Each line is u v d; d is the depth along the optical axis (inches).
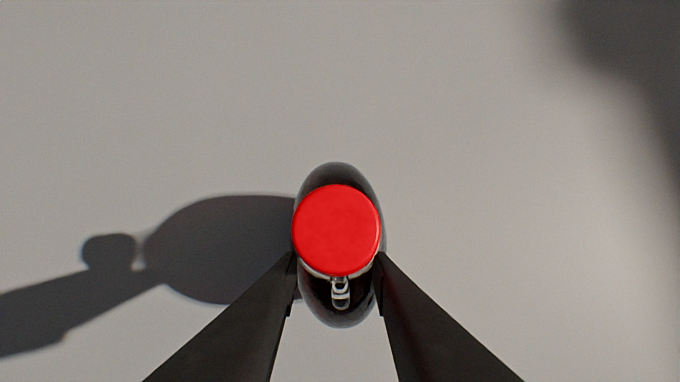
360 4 13.12
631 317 11.03
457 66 12.66
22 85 12.36
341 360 10.71
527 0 13.21
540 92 12.49
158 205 11.58
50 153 11.89
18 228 11.40
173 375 2.67
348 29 12.91
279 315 4.20
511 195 11.76
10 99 12.26
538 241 11.47
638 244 11.48
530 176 11.89
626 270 11.31
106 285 11.08
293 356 10.72
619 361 10.78
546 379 10.66
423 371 2.80
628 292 11.18
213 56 12.65
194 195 11.66
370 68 12.61
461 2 13.17
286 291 4.79
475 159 11.99
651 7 13.20
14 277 11.10
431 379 2.68
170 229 11.43
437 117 12.27
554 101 12.43
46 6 12.98
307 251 4.16
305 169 11.87
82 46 12.68
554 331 10.93
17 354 10.66
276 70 12.56
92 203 11.58
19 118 12.13
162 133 12.07
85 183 11.70
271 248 11.35
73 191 11.65
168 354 10.70
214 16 12.96
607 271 11.30
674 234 11.55
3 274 11.11
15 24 12.83
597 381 10.66
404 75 12.57
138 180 11.74
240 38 12.80
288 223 11.51
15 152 11.89
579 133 12.20
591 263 11.34
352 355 10.74
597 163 12.00
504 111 12.34
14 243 11.30
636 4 13.22
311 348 10.77
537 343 10.86
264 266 11.23
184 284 11.10
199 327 10.86
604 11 13.15
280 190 11.72
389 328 4.25
